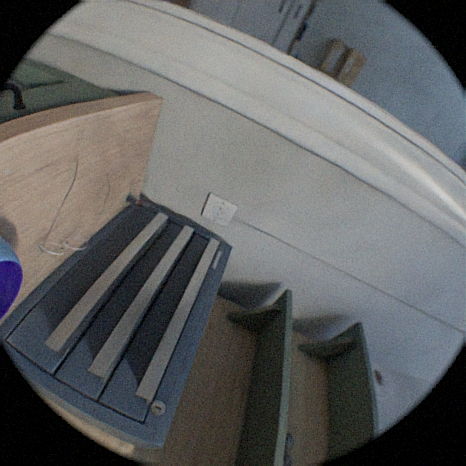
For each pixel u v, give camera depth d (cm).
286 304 66.4
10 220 24.5
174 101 51.9
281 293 77.5
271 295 79.1
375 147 46.2
